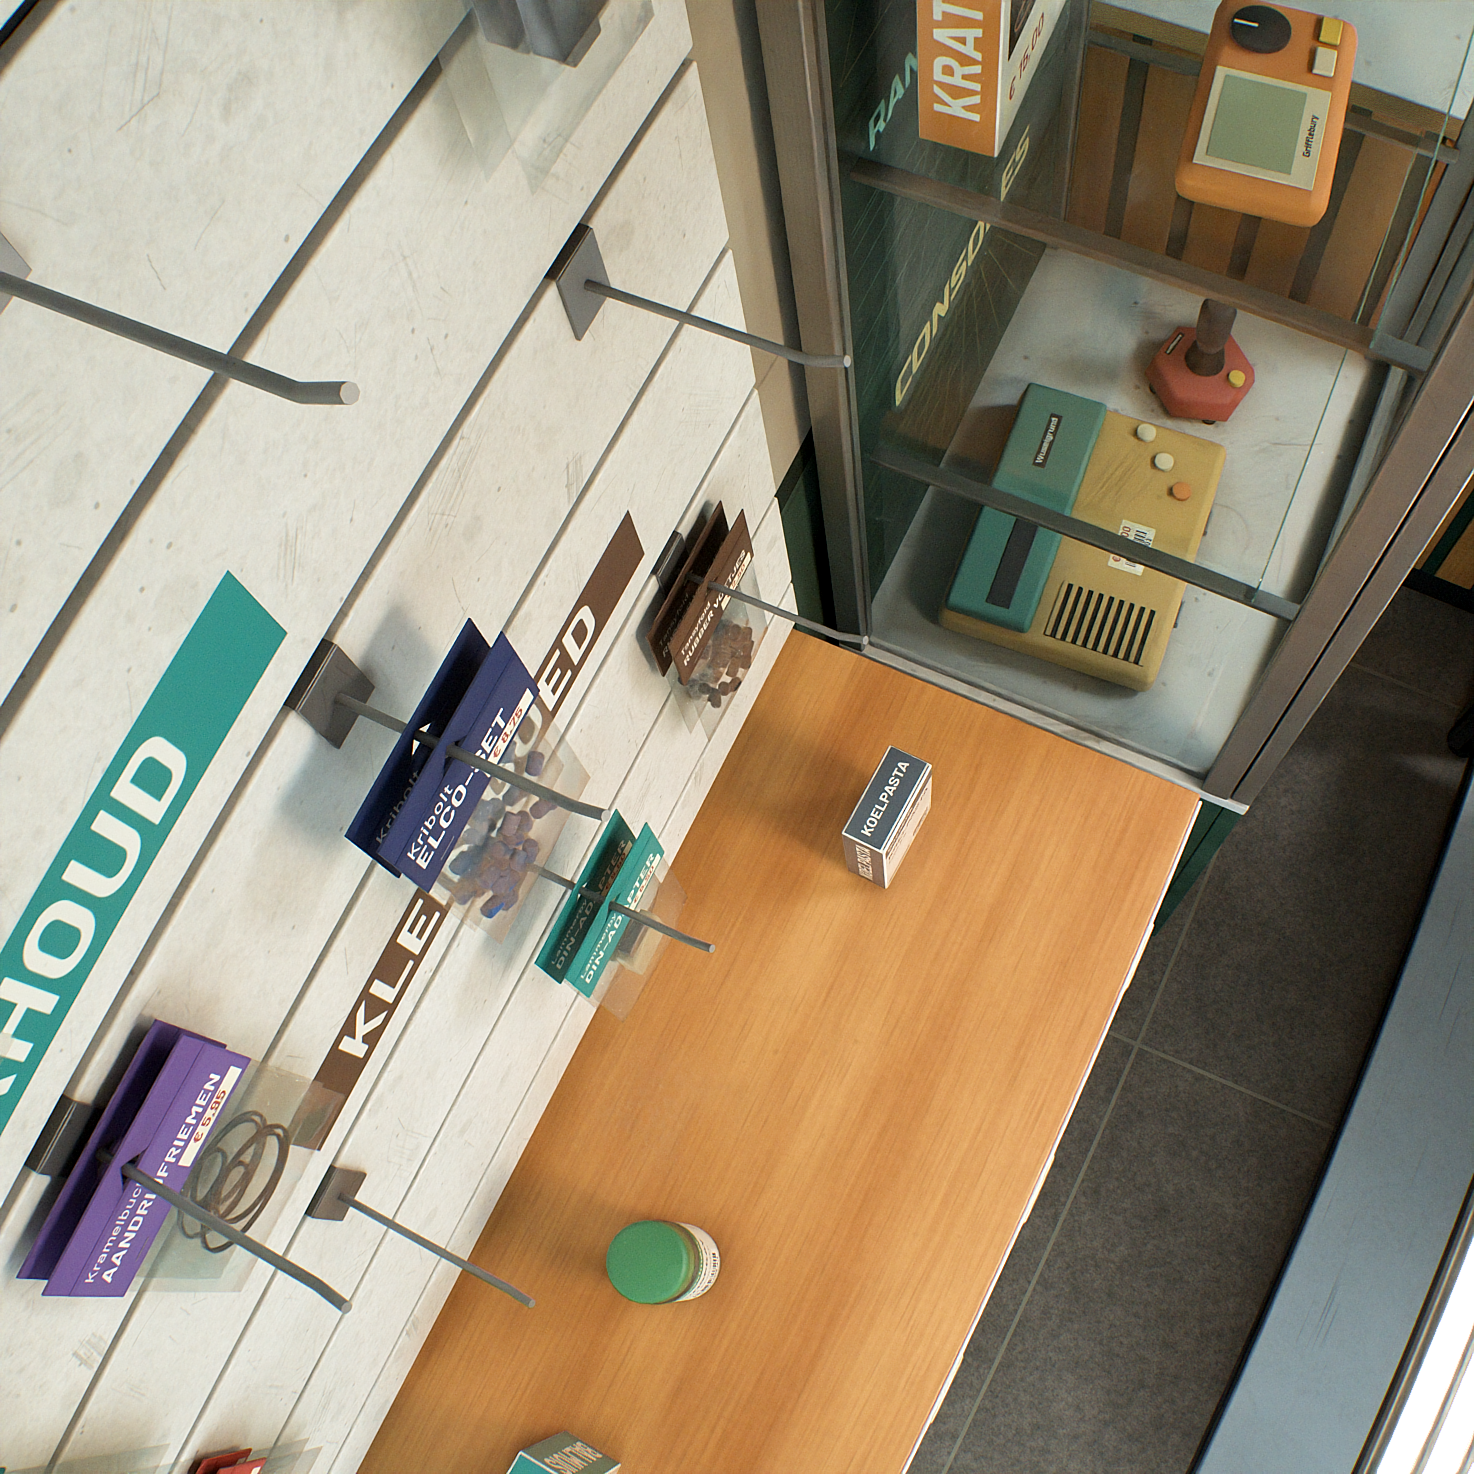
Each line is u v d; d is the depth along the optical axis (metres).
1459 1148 1.564
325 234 0.443
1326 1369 1.502
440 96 0.463
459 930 0.769
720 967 1.098
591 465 0.688
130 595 0.423
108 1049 0.501
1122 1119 1.848
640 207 0.627
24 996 0.445
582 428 0.664
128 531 0.415
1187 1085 1.852
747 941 1.103
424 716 0.544
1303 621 0.980
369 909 0.655
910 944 1.088
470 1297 1.035
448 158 0.482
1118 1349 1.750
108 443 0.390
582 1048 1.089
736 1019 1.084
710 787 1.113
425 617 0.598
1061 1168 1.836
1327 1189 1.569
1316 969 1.881
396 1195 0.831
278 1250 0.705
